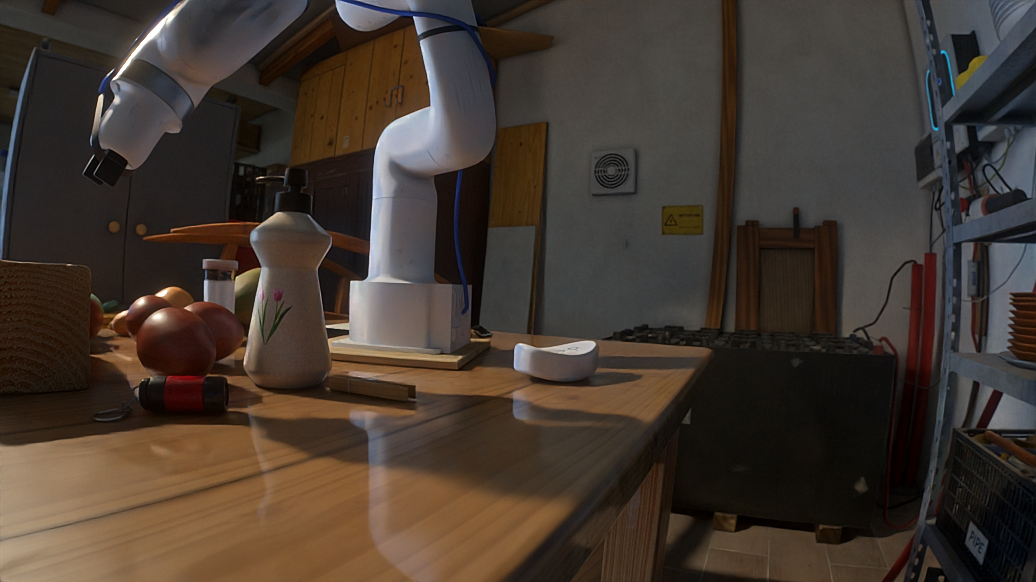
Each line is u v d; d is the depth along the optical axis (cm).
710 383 150.0
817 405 132.9
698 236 218.0
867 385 125.6
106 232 114.4
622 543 55.5
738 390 145.4
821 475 130.4
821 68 189.3
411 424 26.8
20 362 20.6
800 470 133.9
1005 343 101.3
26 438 15.1
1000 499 50.4
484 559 13.0
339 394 32.5
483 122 47.3
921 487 152.5
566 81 253.1
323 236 34.5
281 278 32.8
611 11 240.9
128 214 120.7
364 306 50.0
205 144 143.9
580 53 249.4
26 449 14.1
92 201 109.6
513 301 249.4
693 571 120.2
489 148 49.6
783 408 138.1
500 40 250.6
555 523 15.8
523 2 259.4
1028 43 42.3
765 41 201.9
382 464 20.2
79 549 9.3
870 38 177.1
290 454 20.0
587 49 247.4
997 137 99.0
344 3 47.5
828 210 189.1
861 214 181.8
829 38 186.8
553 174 255.3
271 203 286.0
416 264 52.7
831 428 130.2
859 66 180.5
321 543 12.9
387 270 51.7
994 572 46.8
